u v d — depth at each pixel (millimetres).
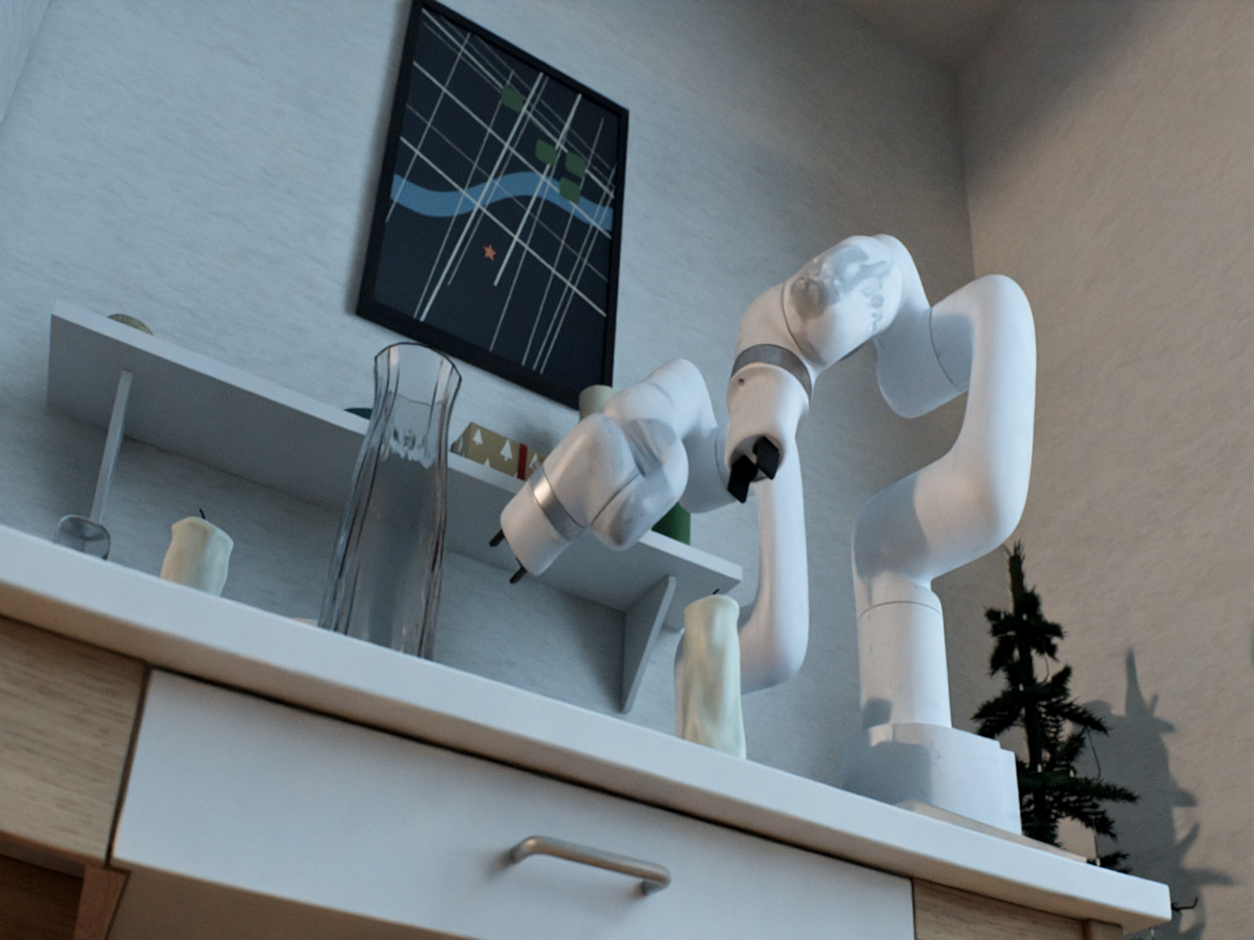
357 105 1652
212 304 1423
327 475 1342
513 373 1602
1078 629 1845
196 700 592
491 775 662
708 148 2025
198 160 1485
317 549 1381
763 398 920
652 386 1267
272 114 1570
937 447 2059
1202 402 1708
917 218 2281
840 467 1910
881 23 2451
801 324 936
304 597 1351
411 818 629
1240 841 1470
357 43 1693
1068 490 1937
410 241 1596
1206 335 1728
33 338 1291
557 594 1533
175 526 780
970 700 1872
